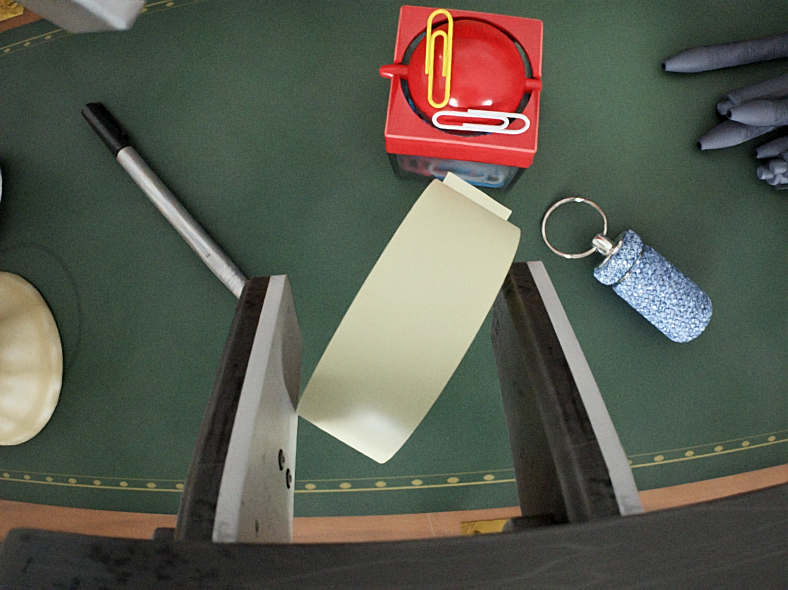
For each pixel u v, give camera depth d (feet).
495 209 0.458
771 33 0.682
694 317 0.607
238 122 0.719
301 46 0.719
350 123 0.711
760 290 0.672
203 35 0.728
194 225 0.693
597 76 0.695
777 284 0.671
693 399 0.673
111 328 0.719
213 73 0.724
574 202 0.691
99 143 0.731
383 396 0.290
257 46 0.722
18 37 0.750
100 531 0.712
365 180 0.707
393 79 0.531
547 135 0.696
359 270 0.703
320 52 0.717
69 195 0.730
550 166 0.694
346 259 0.704
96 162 0.730
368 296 0.281
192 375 0.710
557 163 0.694
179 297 0.715
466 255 0.295
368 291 0.281
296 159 0.713
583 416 0.242
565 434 0.234
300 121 0.714
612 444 0.227
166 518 0.707
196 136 0.722
